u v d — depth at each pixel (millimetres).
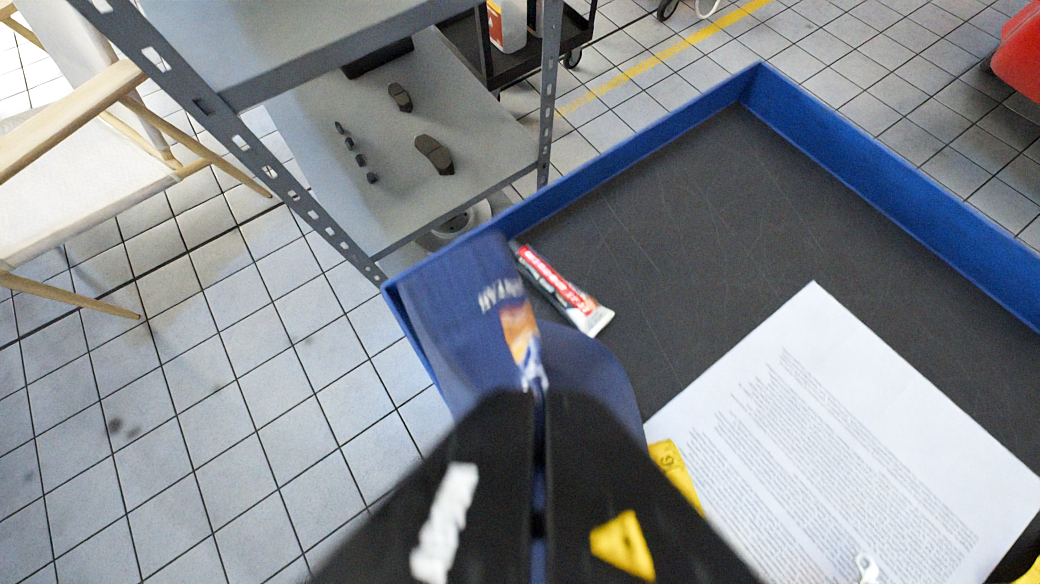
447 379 139
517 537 56
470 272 115
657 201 355
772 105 376
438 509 61
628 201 356
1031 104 1505
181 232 1363
